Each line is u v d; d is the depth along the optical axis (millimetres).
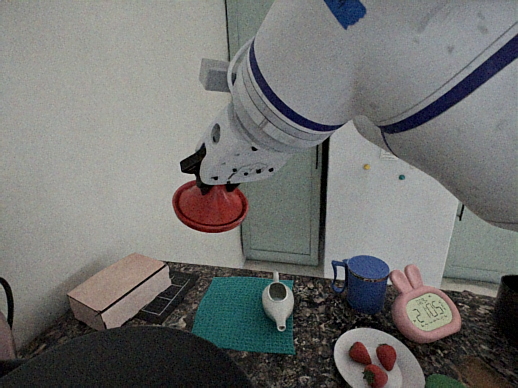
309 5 147
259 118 213
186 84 1257
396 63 143
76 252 708
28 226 588
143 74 953
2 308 561
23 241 580
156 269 697
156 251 1066
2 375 218
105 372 123
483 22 129
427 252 1760
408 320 528
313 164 1899
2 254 549
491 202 179
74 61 683
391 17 130
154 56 1011
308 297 675
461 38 131
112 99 815
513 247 1807
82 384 120
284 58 173
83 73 710
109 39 792
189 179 1313
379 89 158
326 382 478
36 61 598
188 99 1280
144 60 955
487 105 141
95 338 141
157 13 1017
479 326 580
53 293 649
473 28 130
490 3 127
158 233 1075
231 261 2008
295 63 169
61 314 672
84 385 119
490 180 166
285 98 188
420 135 167
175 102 1168
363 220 1786
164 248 1121
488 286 1973
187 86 1267
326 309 637
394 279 579
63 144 661
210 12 1491
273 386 475
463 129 151
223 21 1689
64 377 124
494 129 147
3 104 544
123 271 695
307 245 2127
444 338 551
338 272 1953
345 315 617
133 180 920
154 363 126
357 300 613
